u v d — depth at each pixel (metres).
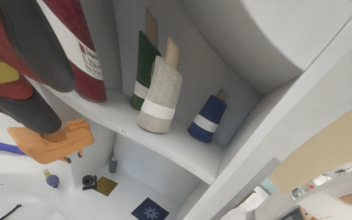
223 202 0.707
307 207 1.537
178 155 0.307
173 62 0.221
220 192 0.674
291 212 1.650
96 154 0.608
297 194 1.758
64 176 0.609
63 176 0.607
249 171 0.536
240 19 0.164
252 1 0.148
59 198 0.543
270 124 0.186
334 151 0.449
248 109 0.366
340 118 0.409
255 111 0.297
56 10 0.247
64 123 0.364
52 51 0.179
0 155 0.544
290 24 0.147
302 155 0.478
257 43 0.167
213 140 0.476
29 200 0.483
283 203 1.860
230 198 0.673
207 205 0.763
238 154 0.248
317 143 0.446
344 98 0.329
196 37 0.326
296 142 0.387
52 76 0.186
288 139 0.389
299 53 0.152
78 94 0.309
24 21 0.159
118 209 0.646
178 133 0.384
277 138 0.399
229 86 0.348
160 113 0.277
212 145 0.437
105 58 0.382
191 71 0.357
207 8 0.214
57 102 0.332
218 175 0.308
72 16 0.251
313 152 0.463
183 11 0.320
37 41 0.166
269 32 0.151
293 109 0.348
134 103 0.369
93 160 0.616
